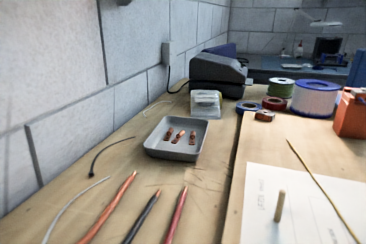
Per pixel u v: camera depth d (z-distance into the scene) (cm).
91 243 28.9
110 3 49.9
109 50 51.5
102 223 30.8
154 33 72.3
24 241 29.3
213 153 47.6
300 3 213.2
